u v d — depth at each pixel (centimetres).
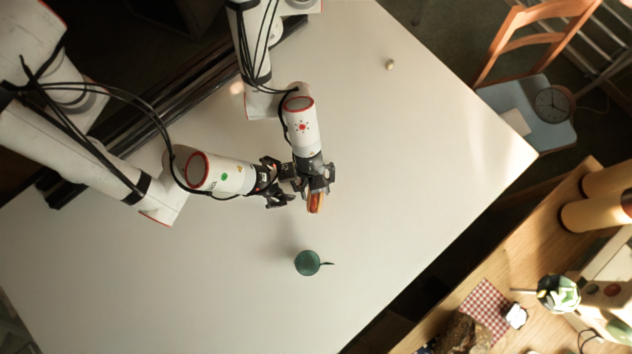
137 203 77.1
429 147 120.0
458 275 187.9
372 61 127.8
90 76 214.4
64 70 75.1
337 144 119.9
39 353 171.4
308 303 107.3
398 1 230.1
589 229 112.3
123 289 107.6
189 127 120.8
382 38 130.3
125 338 104.1
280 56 127.9
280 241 111.7
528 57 221.1
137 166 117.2
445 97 124.7
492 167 118.5
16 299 106.3
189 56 218.4
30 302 106.2
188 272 109.1
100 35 221.6
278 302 107.2
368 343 147.9
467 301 114.1
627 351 110.7
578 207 112.3
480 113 123.3
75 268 108.9
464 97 124.8
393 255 111.1
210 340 104.3
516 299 114.5
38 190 114.8
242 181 81.8
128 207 113.8
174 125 120.9
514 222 195.2
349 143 120.0
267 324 105.6
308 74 126.2
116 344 103.7
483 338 104.4
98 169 70.1
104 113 208.4
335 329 105.5
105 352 103.1
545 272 116.7
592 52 207.7
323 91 124.7
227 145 119.4
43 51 62.2
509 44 144.8
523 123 157.9
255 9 76.4
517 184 200.6
